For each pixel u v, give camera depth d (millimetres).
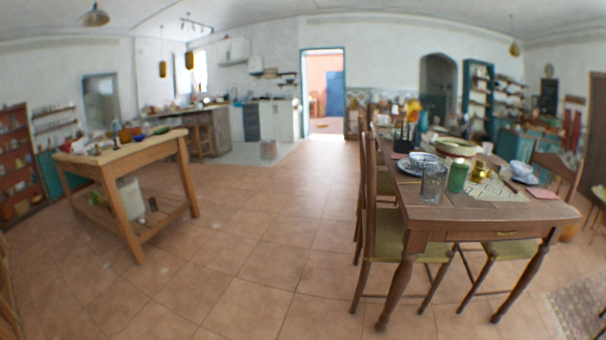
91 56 2455
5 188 1062
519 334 456
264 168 3135
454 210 504
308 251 1438
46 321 444
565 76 1443
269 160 3499
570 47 1063
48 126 1853
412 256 604
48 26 1203
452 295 891
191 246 1471
